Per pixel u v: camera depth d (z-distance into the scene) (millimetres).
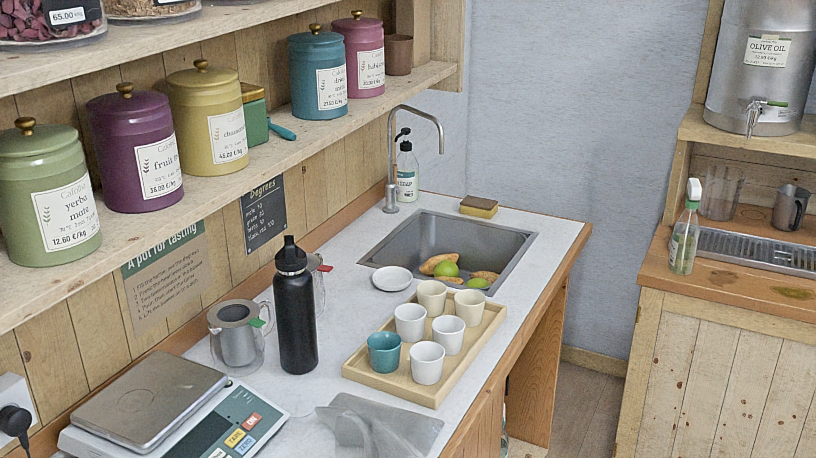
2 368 1060
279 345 1346
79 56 845
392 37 1789
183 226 1064
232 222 1479
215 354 1420
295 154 1290
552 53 2386
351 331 1489
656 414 2067
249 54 1421
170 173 1073
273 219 1603
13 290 873
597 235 2582
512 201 2681
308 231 1754
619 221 2522
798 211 2030
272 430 1184
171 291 1353
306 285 1281
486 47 2481
